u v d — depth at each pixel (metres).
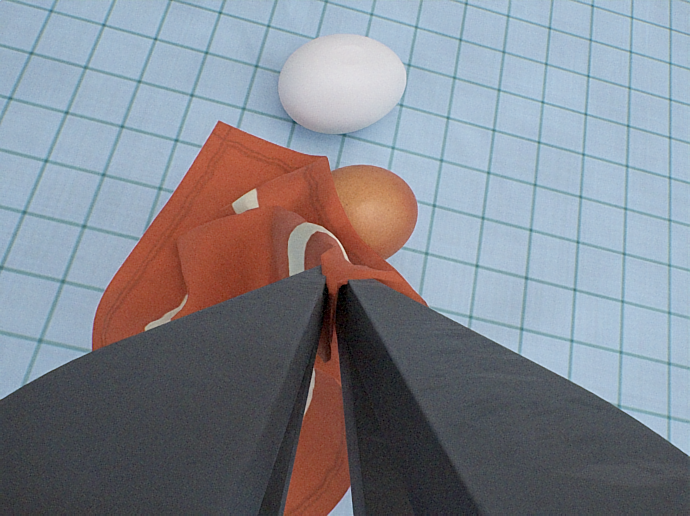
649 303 0.261
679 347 0.256
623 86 0.297
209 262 0.203
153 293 0.221
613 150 0.283
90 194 0.232
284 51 0.268
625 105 0.294
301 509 0.200
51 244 0.223
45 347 0.211
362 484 0.070
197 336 0.056
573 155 0.278
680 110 0.299
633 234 0.270
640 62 0.304
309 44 0.228
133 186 0.236
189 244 0.207
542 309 0.250
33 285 0.217
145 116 0.246
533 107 0.283
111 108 0.245
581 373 0.244
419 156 0.264
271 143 0.250
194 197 0.238
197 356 0.051
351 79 0.222
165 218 0.232
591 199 0.272
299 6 0.278
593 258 0.263
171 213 0.233
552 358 0.244
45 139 0.236
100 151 0.238
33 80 0.243
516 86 0.285
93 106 0.244
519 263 0.255
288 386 0.054
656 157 0.287
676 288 0.265
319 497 0.195
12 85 0.240
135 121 0.245
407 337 0.063
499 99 0.281
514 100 0.282
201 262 0.201
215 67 0.260
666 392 0.248
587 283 0.258
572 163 0.277
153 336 0.054
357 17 0.282
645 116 0.294
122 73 0.251
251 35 0.268
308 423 0.198
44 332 0.213
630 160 0.283
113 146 0.240
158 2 0.265
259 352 0.054
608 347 0.250
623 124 0.290
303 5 0.278
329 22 0.278
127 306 0.216
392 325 0.067
